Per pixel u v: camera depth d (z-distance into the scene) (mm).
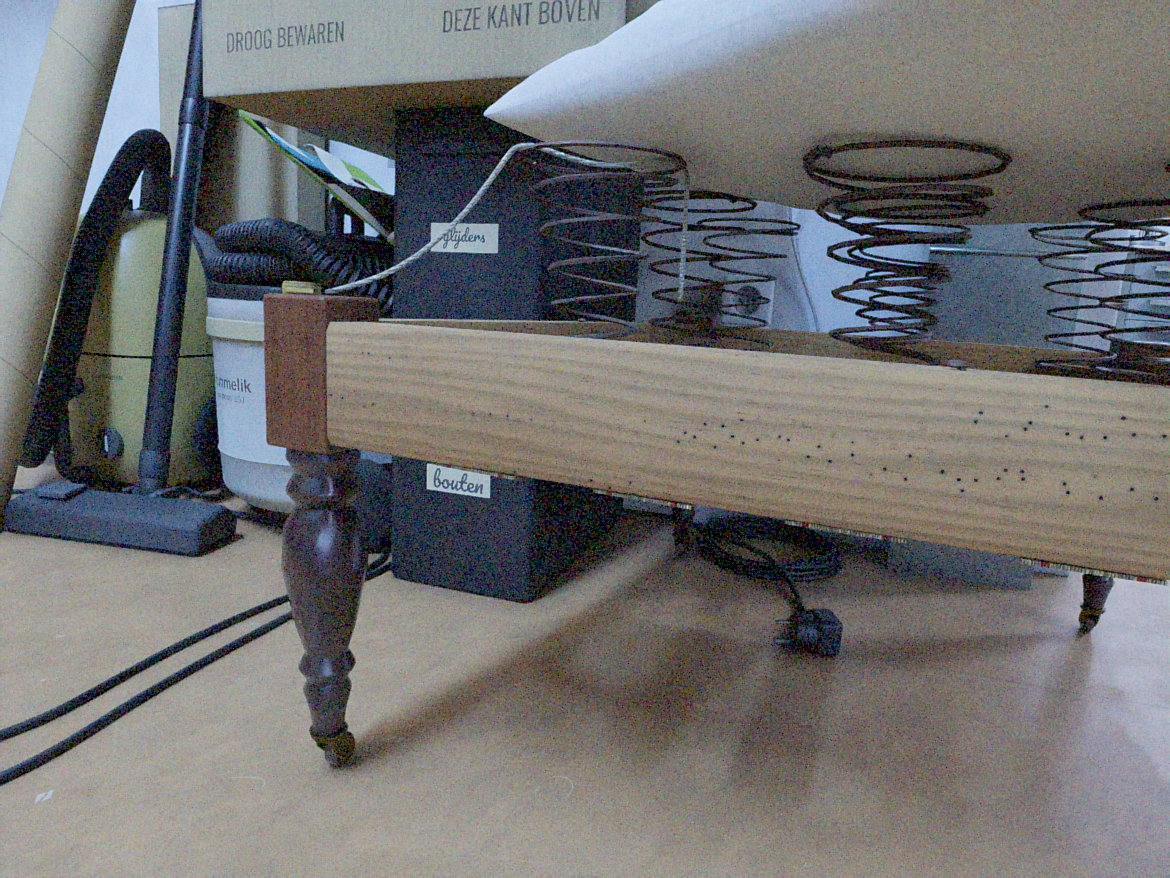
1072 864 436
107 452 1035
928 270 572
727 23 347
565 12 589
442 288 755
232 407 911
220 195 1209
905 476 298
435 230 746
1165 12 227
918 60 290
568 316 796
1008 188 454
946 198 422
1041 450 276
